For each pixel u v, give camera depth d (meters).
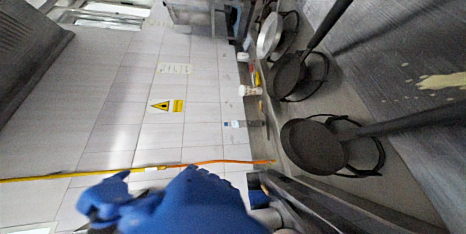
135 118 0.633
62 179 0.484
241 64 0.905
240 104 0.779
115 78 0.719
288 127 0.409
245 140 0.676
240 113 0.749
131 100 0.674
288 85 0.412
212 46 0.990
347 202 0.242
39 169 0.487
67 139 0.547
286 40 0.494
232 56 0.974
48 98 0.612
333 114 0.311
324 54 0.329
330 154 0.270
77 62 0.730
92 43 0.813
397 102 0.169
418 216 0.184
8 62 0.565
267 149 0.619
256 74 0.675
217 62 0.917
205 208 0.052
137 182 0.515
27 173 0.476
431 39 0.141
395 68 0.170
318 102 0.354
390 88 0.176
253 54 0.772
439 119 0.097
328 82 0.321
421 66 0.148
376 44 0.189
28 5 0.635
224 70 0.891
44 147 0.521
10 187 0.451
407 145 0.162
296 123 0.380
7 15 0.565
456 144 0.129
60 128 0.562
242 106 0.774
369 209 0.216
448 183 0.134
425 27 0.144
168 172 0.549
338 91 0.296
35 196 0.451
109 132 0.584
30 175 0.475
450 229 0.134
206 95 0.768
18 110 0.568
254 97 0.785
